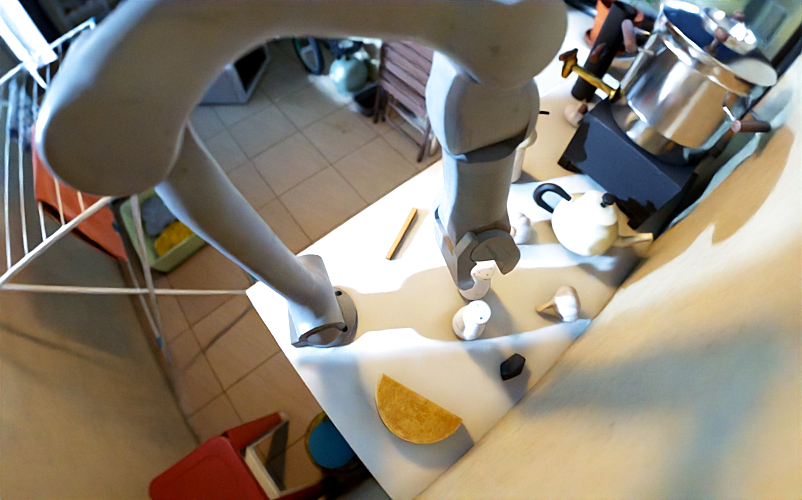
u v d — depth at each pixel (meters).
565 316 0.518
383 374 0.489
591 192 0.556
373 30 0.153
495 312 0.561
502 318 0.556
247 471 0.709
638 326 0.342
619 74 0.753
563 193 0.564
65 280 0.974
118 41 0.101
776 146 0.325
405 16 0.150
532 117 0.239
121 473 0.690
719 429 0.125
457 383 0.509
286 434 1.187
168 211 1.545
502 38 0.164
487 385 0.507
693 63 0.379
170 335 1.345
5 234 0.758
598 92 0.984
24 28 1.625
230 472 0.701
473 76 0.190
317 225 1.600
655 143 0.504
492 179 0.278
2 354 0.549
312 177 1.729
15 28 1.574
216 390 1.250
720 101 0.387
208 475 0.694
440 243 0.410
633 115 0.514
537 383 0.497
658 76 0.440
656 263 0.481
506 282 0.585
